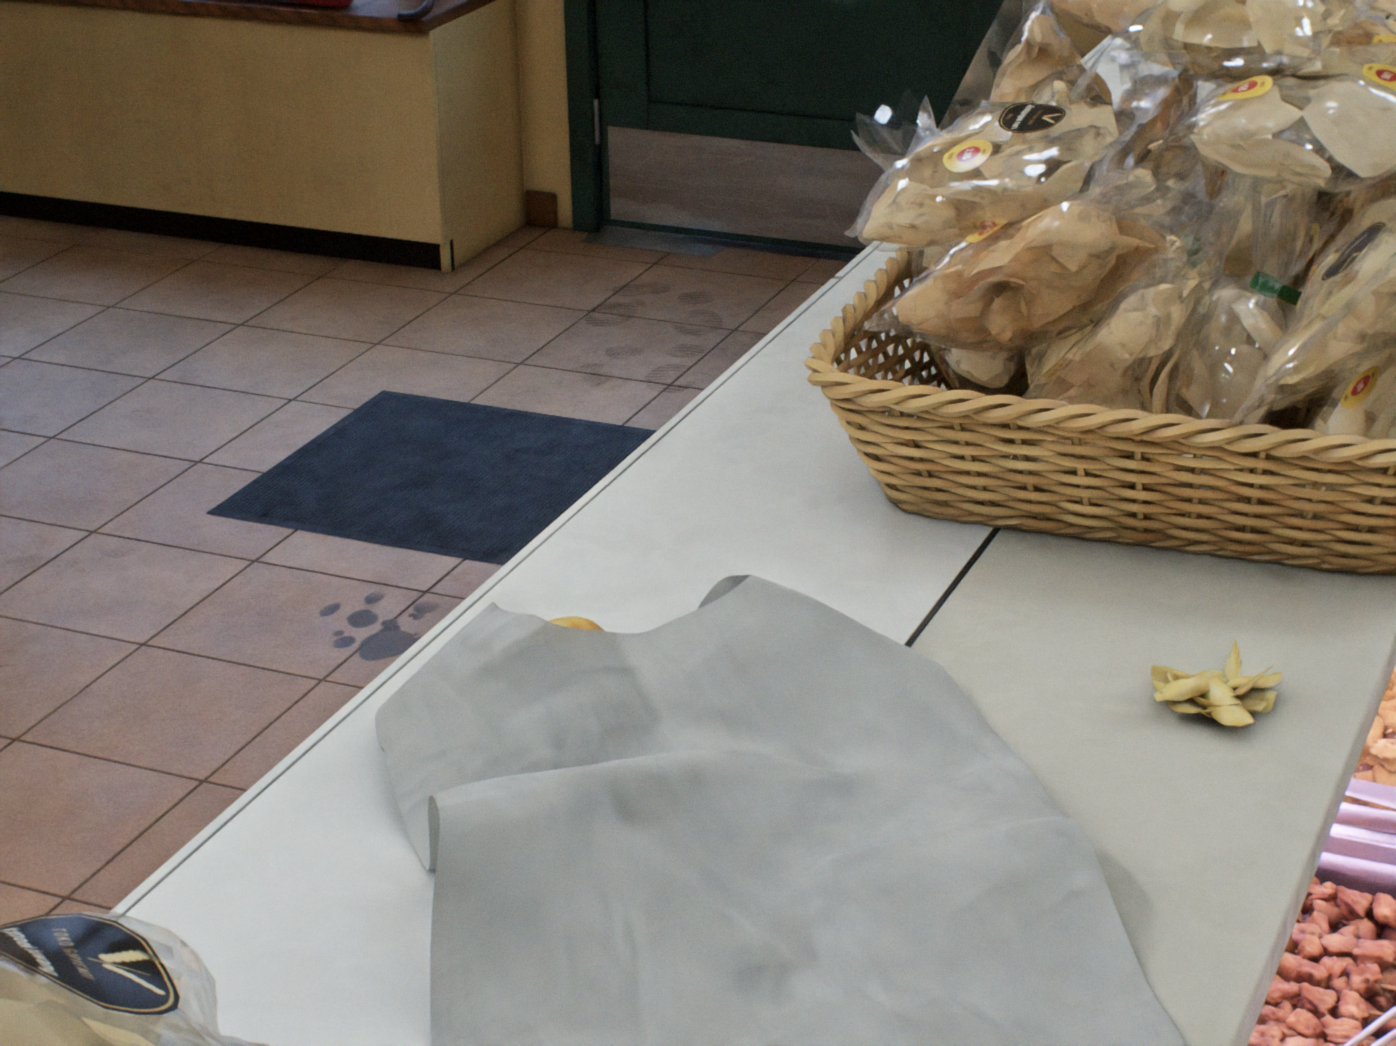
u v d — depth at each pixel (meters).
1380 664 1.226
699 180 5.533
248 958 1.018
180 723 3.663
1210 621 1.271
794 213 5.474
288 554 4.174
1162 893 1.049
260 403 4.779
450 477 4.438
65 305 5.298
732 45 5.393
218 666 3.820
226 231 5.634
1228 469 1.291
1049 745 1.162
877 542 1.362
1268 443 1.261
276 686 3.760
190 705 3.711
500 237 5.628
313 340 5.081
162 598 4.034
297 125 5.416
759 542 1.365
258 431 4.654
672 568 1.338
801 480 1.438
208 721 3.667
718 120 5.462
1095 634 1.261
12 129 5.721
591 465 4.473
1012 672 1.226
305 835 1.102
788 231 5.497
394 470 4.469
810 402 1.544
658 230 5.624
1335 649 1.241
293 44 5.341
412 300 5.284
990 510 1.365
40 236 5.722
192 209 5.610
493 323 5.149
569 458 4.502
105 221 5.756
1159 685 1.176
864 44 5.275
